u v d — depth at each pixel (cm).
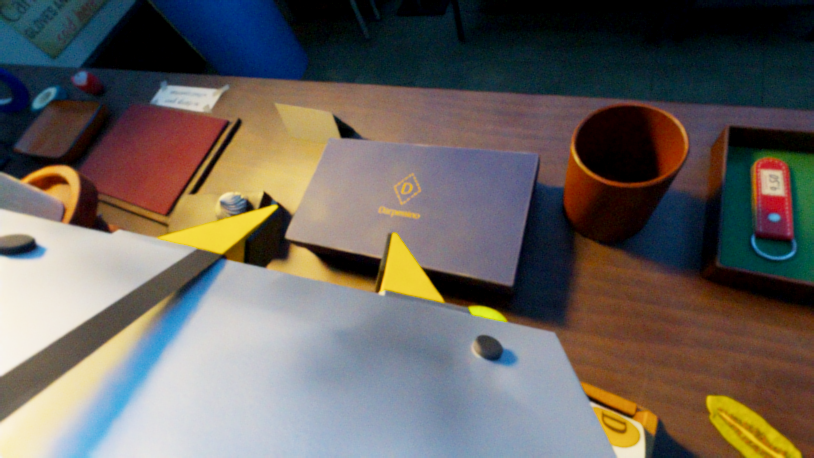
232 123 53.4
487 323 8.5
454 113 43.4
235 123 53.4
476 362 7.2
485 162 34.0
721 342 26.9
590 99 38.9
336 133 44.6
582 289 31.1
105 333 5.4
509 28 176.5
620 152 31.4
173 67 223.6
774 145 30.7
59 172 19.4
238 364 5.9
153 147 55.5
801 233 28.0
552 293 31.7
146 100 64.4
